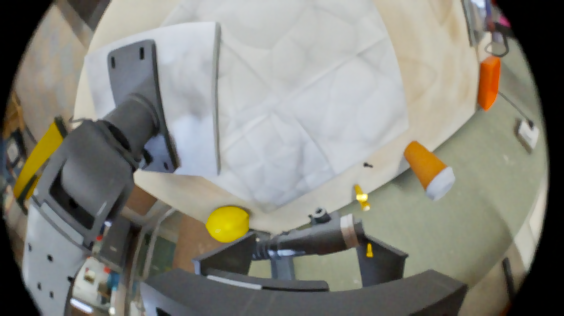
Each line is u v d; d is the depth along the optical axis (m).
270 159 0.245
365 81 0.167
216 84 0.159
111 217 0.069
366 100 0.187
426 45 0.114
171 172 0.207
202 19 0.105
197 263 0.053
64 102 0.457
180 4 0.085
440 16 0.065
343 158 0.259
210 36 0.110
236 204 0.319
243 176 0.264
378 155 0.264
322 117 0.203
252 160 0.242
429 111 0.197
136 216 1.783
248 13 0.109
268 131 0.211
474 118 0.191
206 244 0.647
